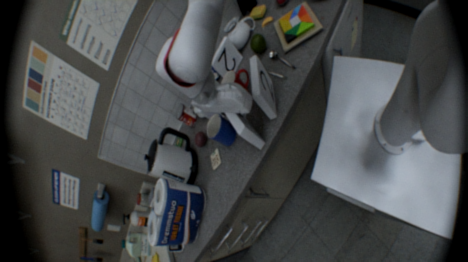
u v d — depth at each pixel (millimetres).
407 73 132
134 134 718
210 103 358
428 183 155
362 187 281
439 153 145
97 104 531
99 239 717
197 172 639
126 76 582
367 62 341
